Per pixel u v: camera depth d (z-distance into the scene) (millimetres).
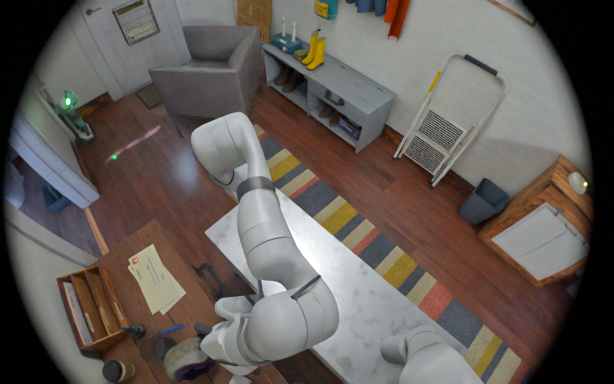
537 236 1437
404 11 1487
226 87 1796
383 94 1990
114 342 755
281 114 2521
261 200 354
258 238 323
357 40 1964
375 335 908
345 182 2107
